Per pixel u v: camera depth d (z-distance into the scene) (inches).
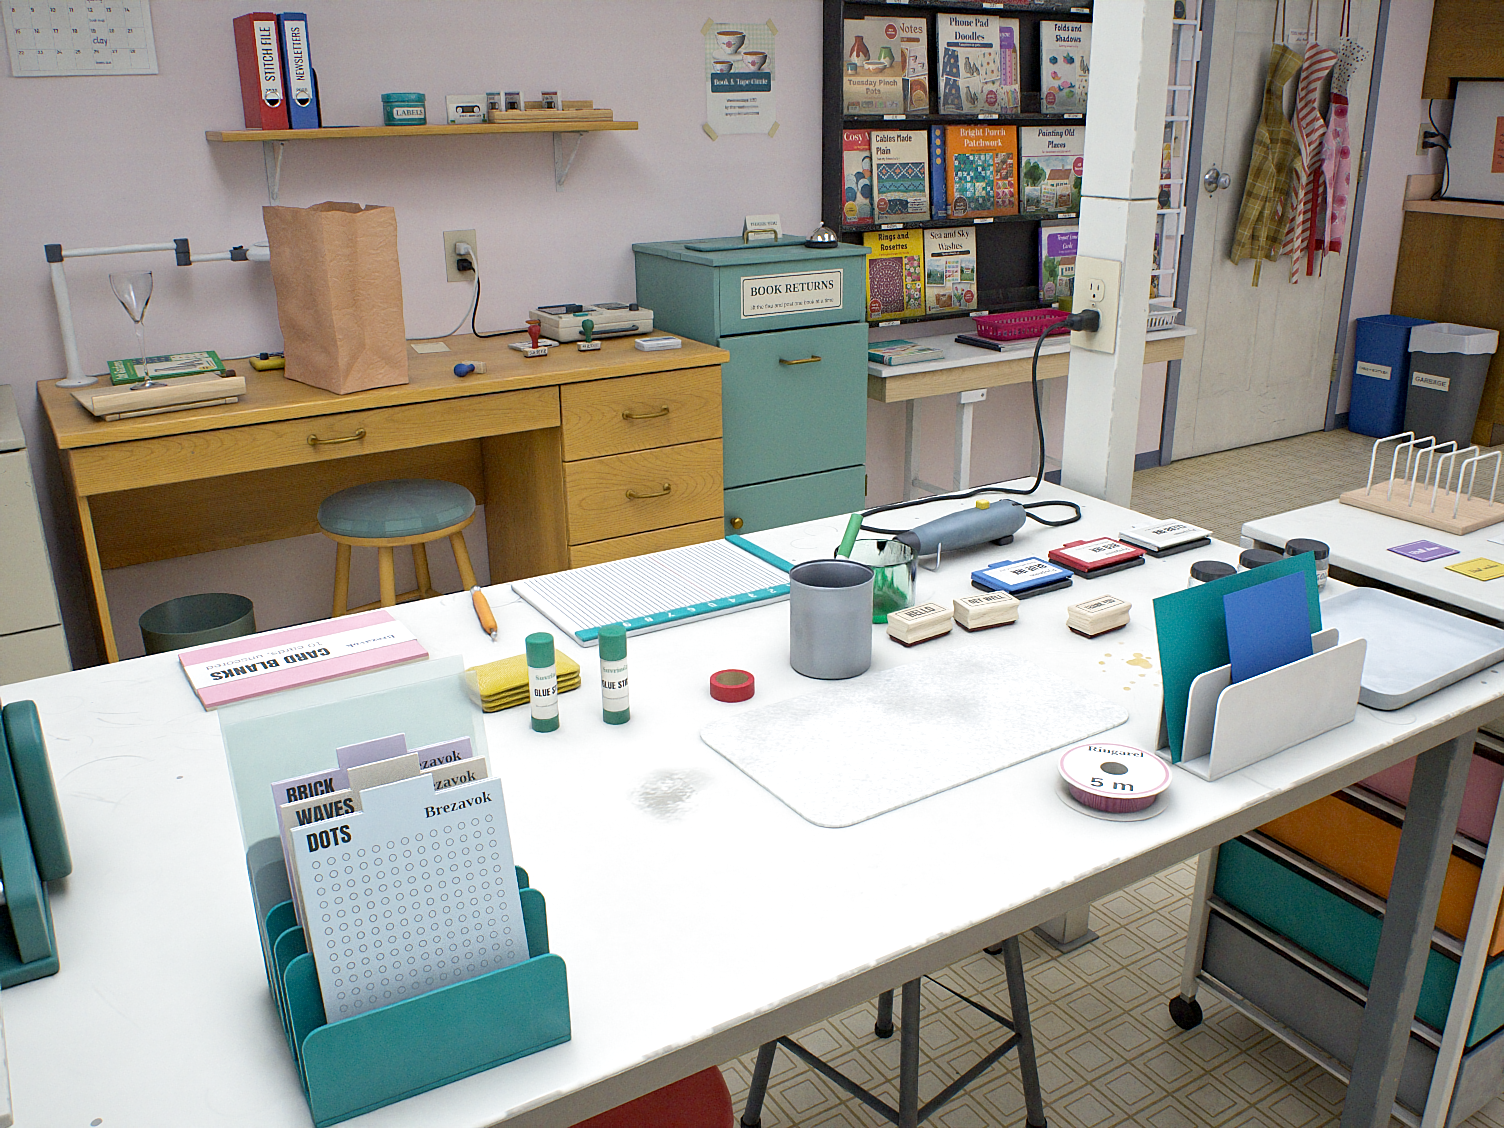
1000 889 35.43
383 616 53.73
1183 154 165.93
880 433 157.34
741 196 137.70
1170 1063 70.81
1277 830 66.03
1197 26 160.24
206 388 95.79
